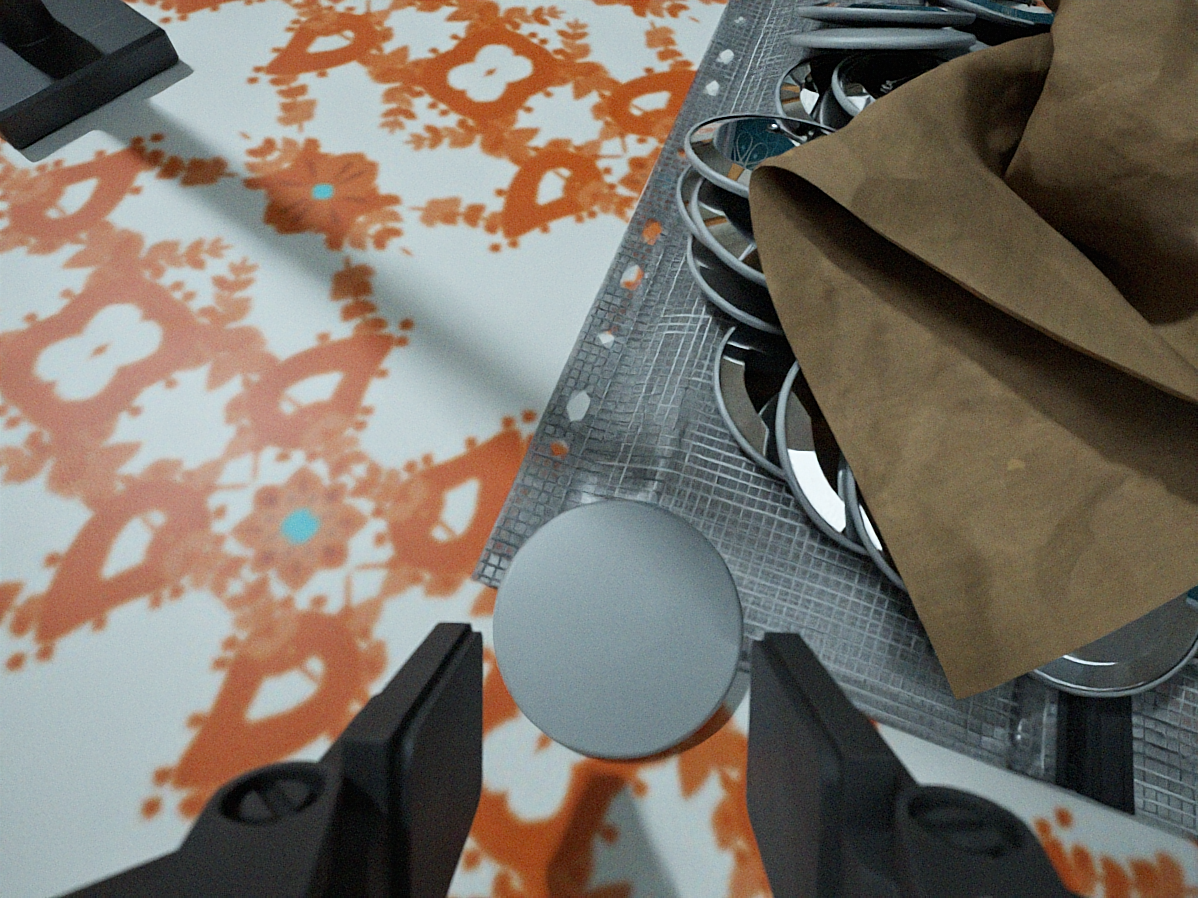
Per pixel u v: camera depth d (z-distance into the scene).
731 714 0.149
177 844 0.131
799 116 0.203
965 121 0.169
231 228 0.196
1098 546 0.148
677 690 0.143
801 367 0.148
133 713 0.140
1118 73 0.147
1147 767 0.151
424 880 0.077
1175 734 0.154
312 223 0.199
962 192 0.144
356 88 0.225
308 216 0.200
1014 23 0.225
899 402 0.149
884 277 0.154
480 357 0.184
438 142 0.218
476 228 0.203
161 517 0.158
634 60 0.243
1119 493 0.153
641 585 0.148
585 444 0.175
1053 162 0.160
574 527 0.153
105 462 0.163
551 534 0.153
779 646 0.097
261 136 0.213
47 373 0.172
